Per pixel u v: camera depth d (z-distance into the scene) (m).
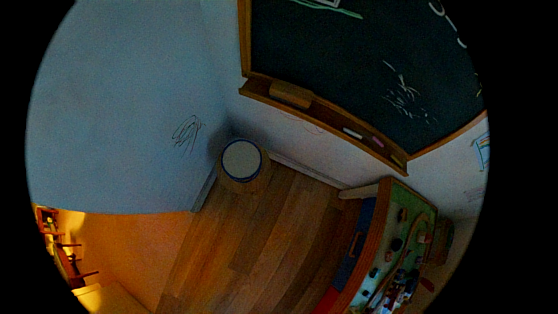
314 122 0.314
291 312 0.512
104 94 0.127
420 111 0.163
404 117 0.210
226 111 0.657
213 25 0.256
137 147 0.250
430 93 0.115
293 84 0.307
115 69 0.127
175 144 0.396
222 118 0.657
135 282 0.485
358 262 0.351
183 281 0.587
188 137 0.454
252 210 0.816
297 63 0.273
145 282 0.514
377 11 0.087
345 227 0.766
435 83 0.092
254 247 0.728
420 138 0.208
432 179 0.263
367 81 0.214
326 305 0.325
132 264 0.558
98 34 0.059
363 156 0.455
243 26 0.226
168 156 0.382
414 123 0.197
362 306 0.207
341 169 0.639
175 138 0.386
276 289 0.607
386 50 0.134
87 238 0.500
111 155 0.180
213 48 0.332
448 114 0.095
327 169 0.719
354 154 0.478
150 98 0.239
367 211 0.515
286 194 0.857
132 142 0.231
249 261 0.690
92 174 0.136
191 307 0.492
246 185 0.600
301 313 0.501
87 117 0.106
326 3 0.126
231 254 0.704
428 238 0.220
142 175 0.290
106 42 0.082
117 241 0.609
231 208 0.816
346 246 0.710
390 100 0.209
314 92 0.325
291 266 0.677
